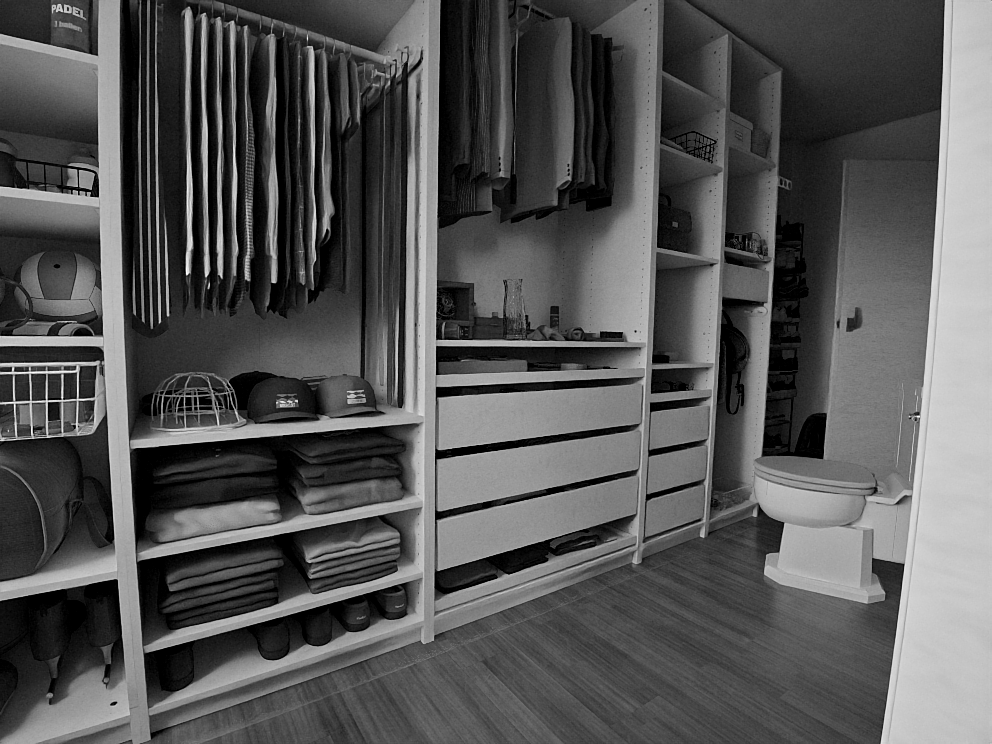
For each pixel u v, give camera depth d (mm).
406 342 1528
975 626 71
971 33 69
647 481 2069
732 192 2682
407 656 1439
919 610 77
